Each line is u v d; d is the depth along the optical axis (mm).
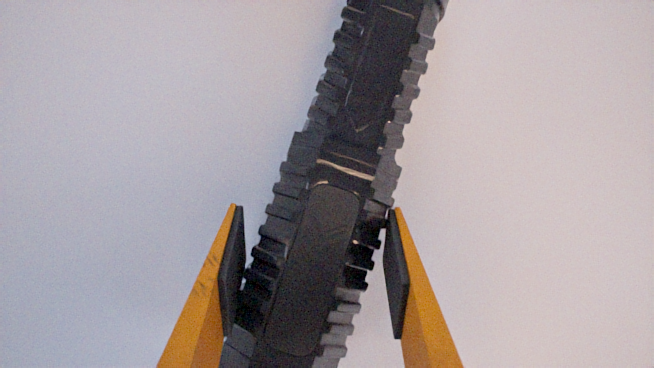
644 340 177
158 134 164
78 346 158
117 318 160
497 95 177
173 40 167
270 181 167
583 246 177
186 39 167
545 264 175
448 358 101
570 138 178
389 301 141
